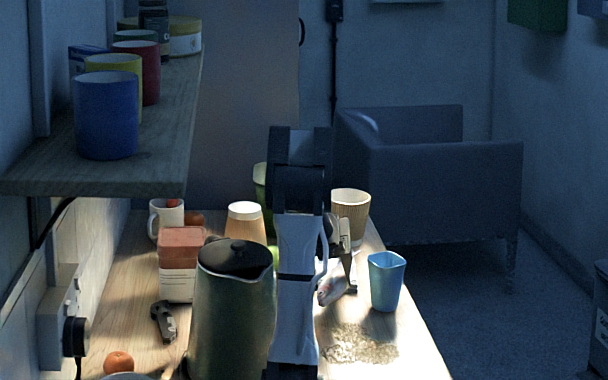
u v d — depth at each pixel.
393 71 4.093
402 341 1.152
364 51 4.095
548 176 3.304
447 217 2.870
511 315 2.742
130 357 1.085
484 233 2.882
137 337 1.199
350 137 3.168
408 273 3.177
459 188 2.857
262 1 1.767
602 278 2.218
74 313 0.961
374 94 4.115
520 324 2.668
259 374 1.003
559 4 3.113
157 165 0.797
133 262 1.495
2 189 0.760
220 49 1.787
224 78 1.793
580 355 2.411
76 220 1.134
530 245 3.378
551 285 2.959
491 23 4.024
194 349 1.038
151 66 1.072
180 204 1.614
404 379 1.044
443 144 2.859
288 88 1.784
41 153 0.849
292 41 1.772
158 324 1.228
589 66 2.916
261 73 1.785
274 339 0.879
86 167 0.794
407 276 3.148
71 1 1.170
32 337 0.849
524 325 2.658
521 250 3.331
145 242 1.596
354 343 1.154
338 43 4.102
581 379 2.212
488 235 2.887
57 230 1.001
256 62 1.783
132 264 1.485
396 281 1.239
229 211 1.510
